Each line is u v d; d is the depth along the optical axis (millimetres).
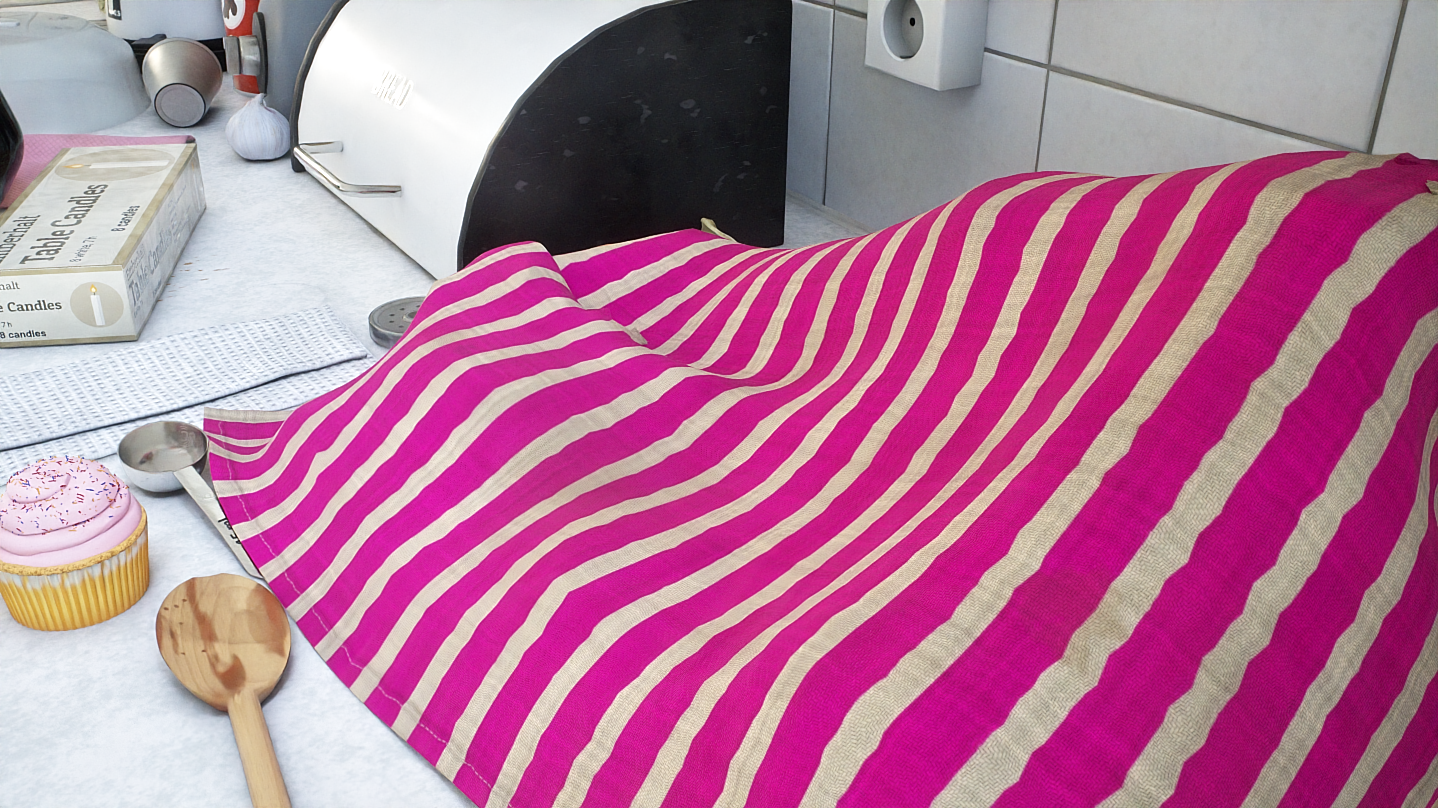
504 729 447
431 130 865
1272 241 382
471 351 594
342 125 980
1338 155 414
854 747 345
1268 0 651
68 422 682
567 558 478
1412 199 380
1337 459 364
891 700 348
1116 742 340
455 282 661
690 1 823
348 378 737
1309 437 364
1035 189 499
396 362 608
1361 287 370
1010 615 359
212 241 935
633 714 413
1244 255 386
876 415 493
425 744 471
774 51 870
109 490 540
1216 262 392
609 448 549
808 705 359
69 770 467
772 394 553
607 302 682
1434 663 383
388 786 462
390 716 487
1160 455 369
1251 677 352
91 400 706
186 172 938
